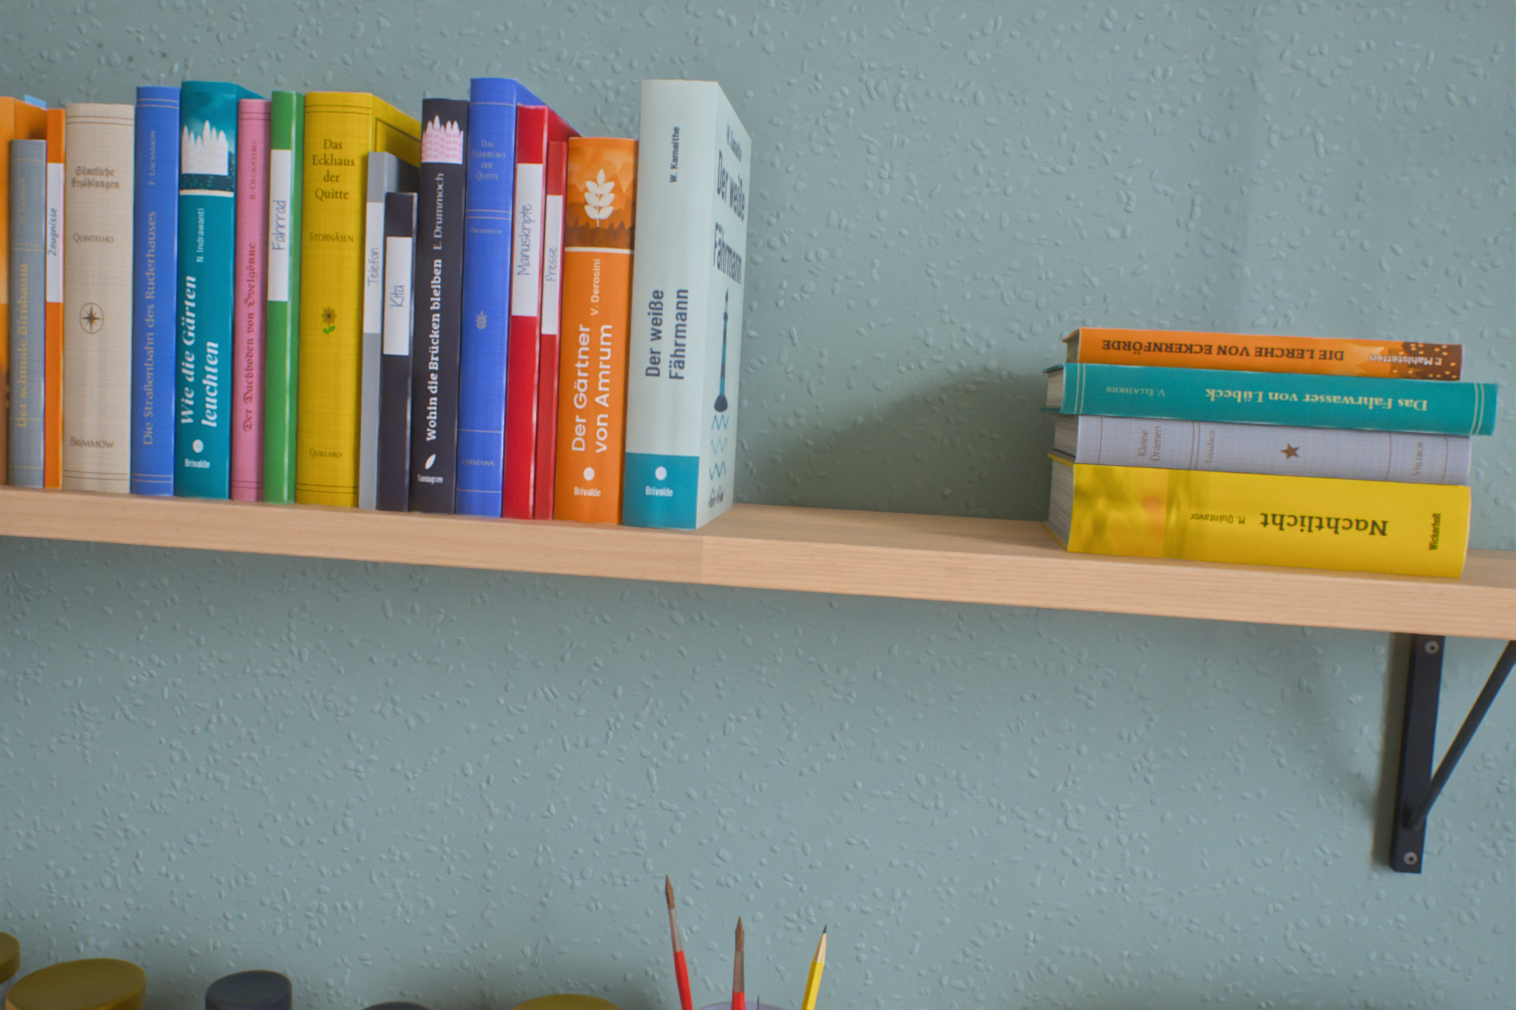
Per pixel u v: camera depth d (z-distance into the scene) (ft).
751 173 2.651
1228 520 2.038
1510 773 2.572
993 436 2.637
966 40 2.581
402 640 2.818
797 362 2.671
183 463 2.211
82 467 2.227
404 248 2.134
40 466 2.249
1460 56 2.477
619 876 2.803
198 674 2.880
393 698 2.831
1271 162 2.533
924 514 2.665
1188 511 2.046
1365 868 2.619
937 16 2.584
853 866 2.742
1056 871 2.692
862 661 2.705
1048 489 2.632
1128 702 2.648
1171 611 1.981
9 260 2.238
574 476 2.141
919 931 2.736
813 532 2.190
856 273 2.643
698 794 2.768
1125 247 2.577
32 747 2.941
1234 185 2.544
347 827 2.867
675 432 2.102
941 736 2.698
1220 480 2.044
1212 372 2.033
